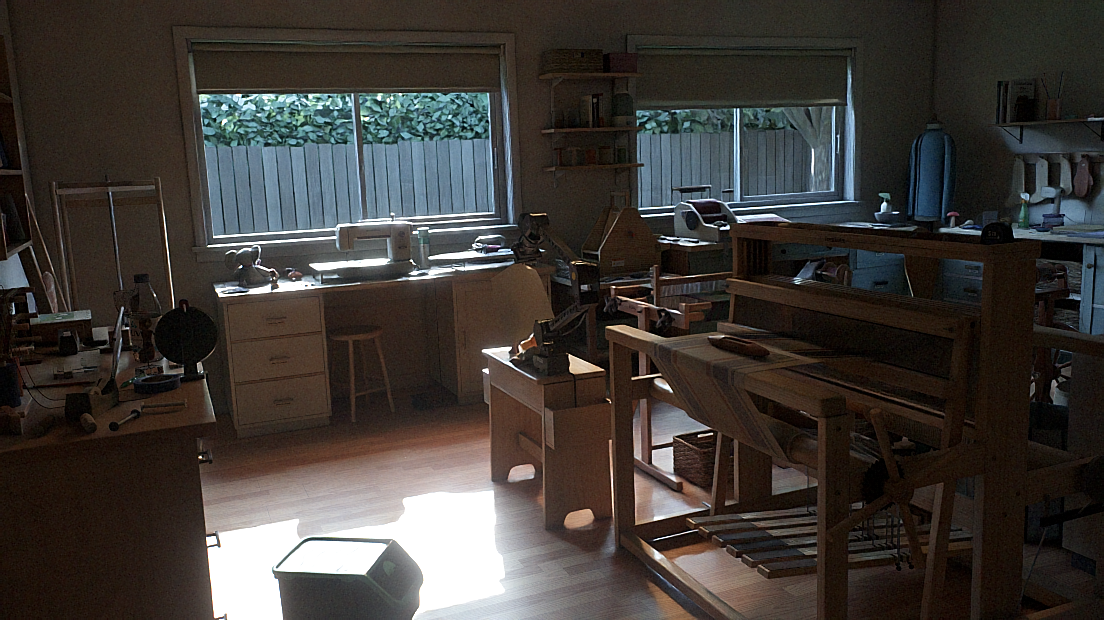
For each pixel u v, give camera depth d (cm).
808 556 264.2
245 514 362.2
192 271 498.0
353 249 491.4
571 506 337.2
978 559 234.5
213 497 382.6
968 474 227.6
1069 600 256.6
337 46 513.4
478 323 504.8
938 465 213.9
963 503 237.6
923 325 235.2
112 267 482.2
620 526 314.5
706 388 256.6
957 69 665.8
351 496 376.9
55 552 196.3
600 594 284.2
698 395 266.3
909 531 213.5
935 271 470.7
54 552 196.2
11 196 311.5
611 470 395.3
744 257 319.0
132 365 268.1
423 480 392.3
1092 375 276.3
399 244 498.8
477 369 508.2
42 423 201.2
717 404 258.0
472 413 493.2
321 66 515.0
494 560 311.2
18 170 310.2
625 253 555.8
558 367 330.8
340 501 371.8
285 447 446.7
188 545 207.0
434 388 551.1
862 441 281.6
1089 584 279.6
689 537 323.5
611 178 591.3
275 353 462.6
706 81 615.3
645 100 598.9
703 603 267.0
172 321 246.3
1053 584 265.4
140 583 204.0
